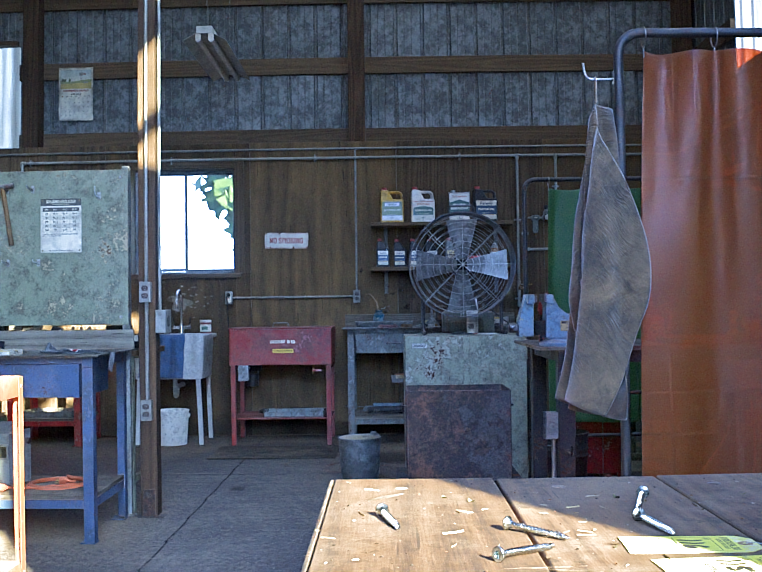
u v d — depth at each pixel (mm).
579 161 8184
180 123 8420
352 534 950
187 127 8419
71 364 4447
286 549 4305
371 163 8203
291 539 4492
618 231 2547
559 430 3714
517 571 807
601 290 2524
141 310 5027
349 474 5893
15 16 8457
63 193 5059
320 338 7611
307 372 8173
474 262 5541
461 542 911
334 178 8204
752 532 927
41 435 8187
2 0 8422
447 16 8433
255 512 5100
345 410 8163
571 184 8181
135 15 8445
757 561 816
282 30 8427
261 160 8214
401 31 8415
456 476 3951
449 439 3954
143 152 5044
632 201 2544
